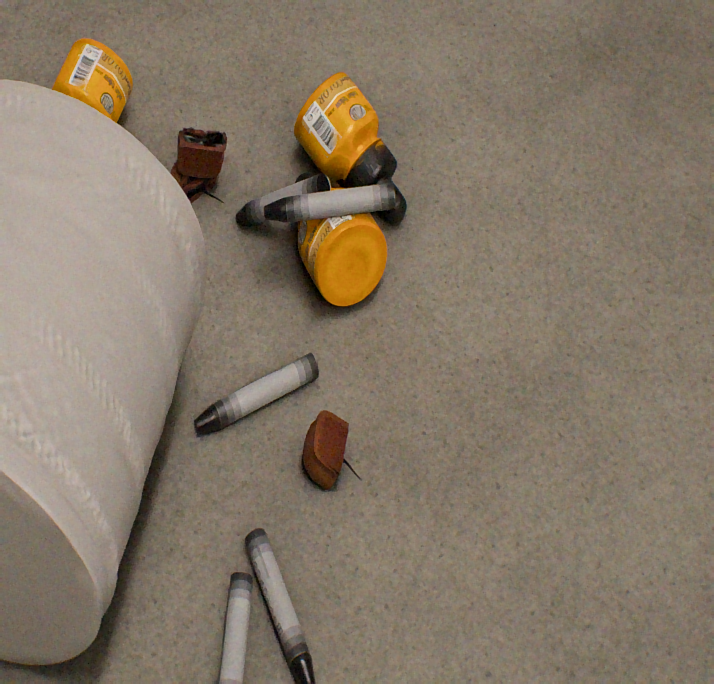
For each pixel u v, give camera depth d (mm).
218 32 978
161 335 674
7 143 656
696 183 898
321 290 817
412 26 982
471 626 721
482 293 846
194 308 722
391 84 948
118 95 893
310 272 822
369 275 825
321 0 997
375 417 796
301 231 829
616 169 905
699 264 858
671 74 958
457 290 848
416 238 871
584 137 921
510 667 706
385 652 713
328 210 802
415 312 838
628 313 837
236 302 844
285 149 914
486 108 936
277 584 722
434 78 952
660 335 827
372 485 771
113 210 659
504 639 716
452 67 958
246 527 757
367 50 967
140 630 722
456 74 954
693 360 816
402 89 946
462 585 735
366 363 818
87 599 625
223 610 728
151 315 666
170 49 969
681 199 890
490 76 954
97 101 880
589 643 712
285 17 987
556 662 707
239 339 828
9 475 575
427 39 974
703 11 998
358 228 805
